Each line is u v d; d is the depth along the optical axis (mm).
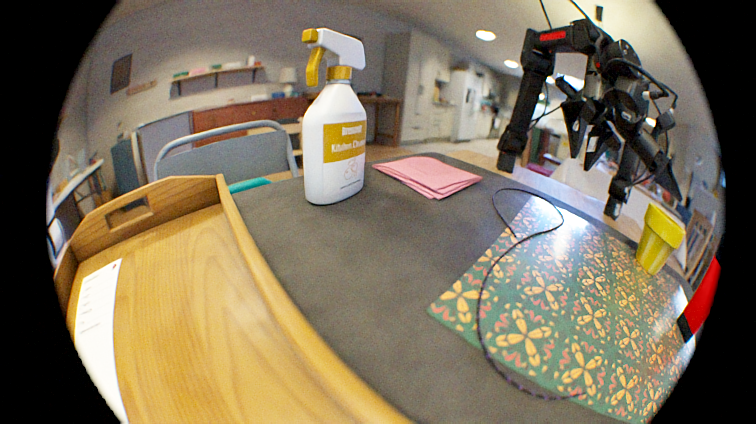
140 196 138
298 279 160
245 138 510
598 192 852
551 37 267
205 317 99
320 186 253
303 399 74
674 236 96
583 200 510
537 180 609
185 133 1004
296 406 69
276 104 2253
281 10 1900
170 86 1402
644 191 597
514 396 80
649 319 83
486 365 103
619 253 202
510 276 176
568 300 143
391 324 133
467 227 250
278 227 218
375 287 162
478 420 70
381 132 4104
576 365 84
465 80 4177
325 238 211
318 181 250
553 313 133
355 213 258
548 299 148
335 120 226
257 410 60
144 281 99
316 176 247
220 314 106
